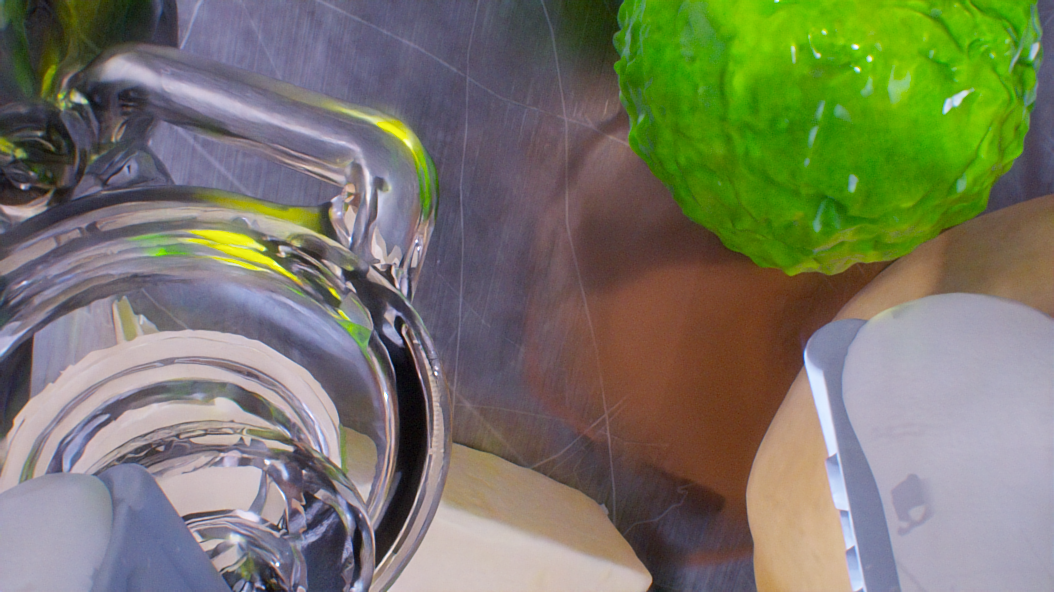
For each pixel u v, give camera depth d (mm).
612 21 261
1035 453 78
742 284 293
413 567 260
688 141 224
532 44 258
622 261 282
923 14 209
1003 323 84
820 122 210
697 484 310
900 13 209
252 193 252
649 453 303
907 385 82
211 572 101
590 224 277
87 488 95
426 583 262
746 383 303
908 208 220
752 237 229
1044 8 291
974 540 75
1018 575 74
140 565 94
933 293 256
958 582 74
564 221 275
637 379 294
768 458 275
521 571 268
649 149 233
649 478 306
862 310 269
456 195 265
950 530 76
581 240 277
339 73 249
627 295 285
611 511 306
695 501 312
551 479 295
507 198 269
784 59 210
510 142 264
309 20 243
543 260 276
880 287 270
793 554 264
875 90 210
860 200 217
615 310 286
